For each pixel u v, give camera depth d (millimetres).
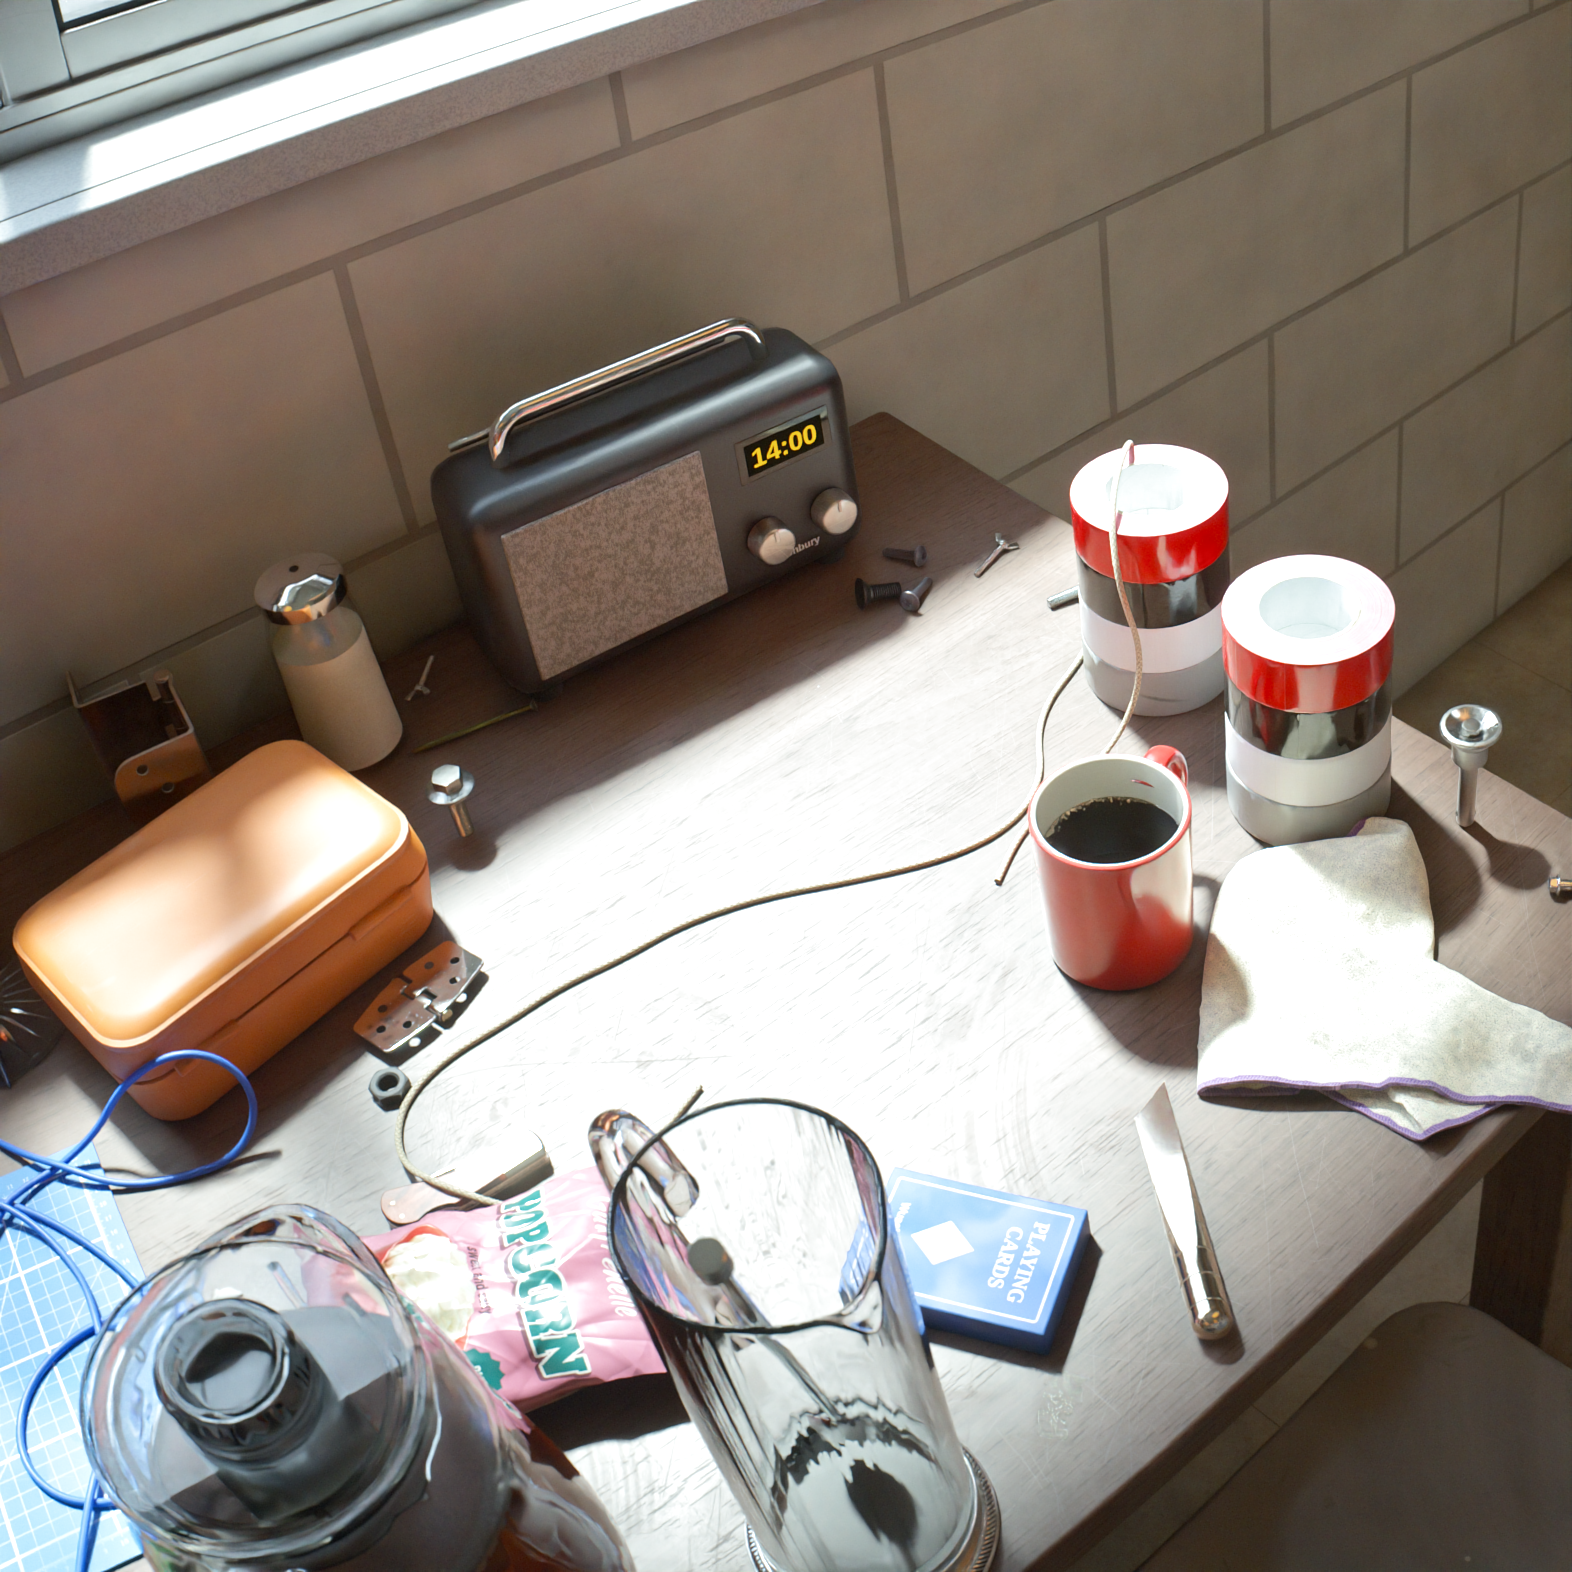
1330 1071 825
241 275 973
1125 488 1067
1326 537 1918
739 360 1129
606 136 1138
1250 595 954
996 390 1479
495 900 915
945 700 1073
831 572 1183
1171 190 1569
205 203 918
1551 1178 982
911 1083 823
